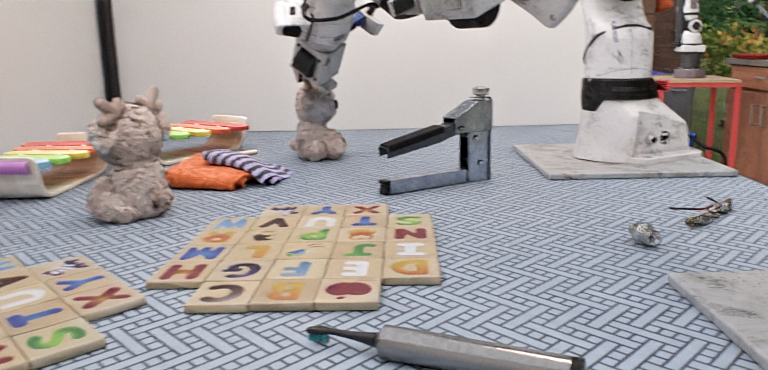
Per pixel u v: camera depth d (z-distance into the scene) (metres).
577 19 1.580
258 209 0.859
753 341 0.432
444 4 0.555
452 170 0.979
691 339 0.461
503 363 0.400
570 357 0.393
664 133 1.085
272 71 1.622
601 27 1.059
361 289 0.551
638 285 0.565
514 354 0.401
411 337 0.427
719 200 0.848
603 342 0.461
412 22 1.589
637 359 0.435
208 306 0.524
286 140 1.488
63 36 1.410
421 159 1.201
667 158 1.065
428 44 1.600
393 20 1.588
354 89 1.628
